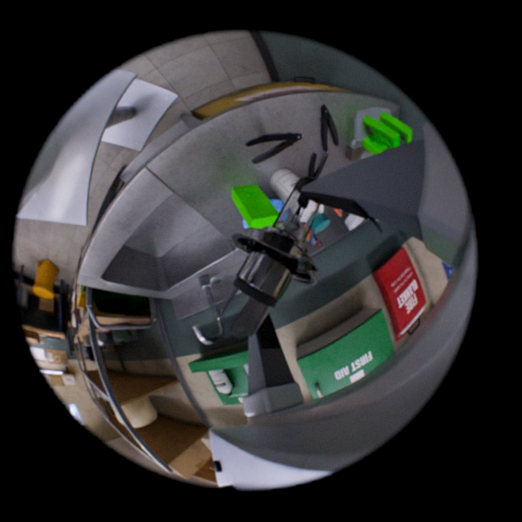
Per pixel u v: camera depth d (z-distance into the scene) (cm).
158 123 46.9
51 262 53.3
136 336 66.1
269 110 13.1
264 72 30.3
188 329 62.5
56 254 56.1
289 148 21.2
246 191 26.0
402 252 33.8
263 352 5.5
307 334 45.8
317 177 29.9
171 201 41.3
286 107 12.8
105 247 22.0
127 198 17.2
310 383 28.8
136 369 67.6
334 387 25.3
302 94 10.1
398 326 27.7
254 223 23.3
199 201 26.1
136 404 26.9
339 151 23.5
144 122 40.5
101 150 37.0
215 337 41.9
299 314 49.2
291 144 19.6
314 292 49.6
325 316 45.5
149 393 32.9
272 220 24.5
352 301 43.1
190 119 26.4
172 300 67.9
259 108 12.6
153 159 14.4
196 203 26.2
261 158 21.2
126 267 42.3
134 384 42.3
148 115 37.7
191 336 60.9
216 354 53.0
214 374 43.4
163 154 14.6
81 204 13.8
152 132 50.3
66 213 11.8
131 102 22.9
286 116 14.5
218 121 13.3
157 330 69.0
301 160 24.7
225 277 61.3
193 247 58.3
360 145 19.0
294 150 21.9
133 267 45.9
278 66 21.4
